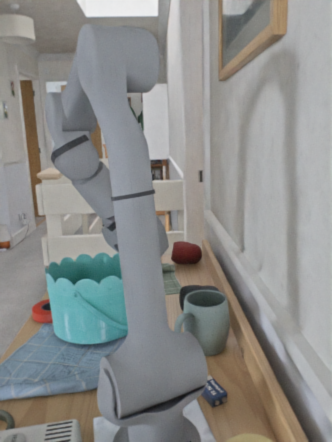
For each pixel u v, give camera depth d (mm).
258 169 631
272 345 589
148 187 396
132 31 381
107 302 658
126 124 381
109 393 381
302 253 452
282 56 495
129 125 382
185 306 642
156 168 5617
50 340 703
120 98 377
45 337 713
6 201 4048
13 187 4238
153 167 5690
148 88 406
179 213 2362
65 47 4915
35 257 3736
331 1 356
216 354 641
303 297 454
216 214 1101
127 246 393
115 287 661
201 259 1136
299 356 421
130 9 3682
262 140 602
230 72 762
